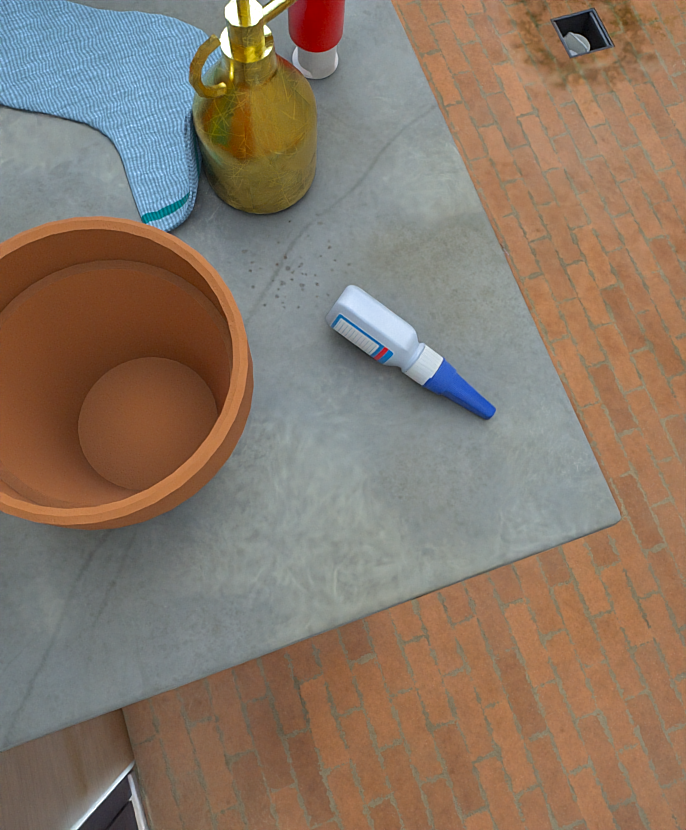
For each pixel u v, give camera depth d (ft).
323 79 1.432
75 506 0.897
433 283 1.320
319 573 1.164
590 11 5.158
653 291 4.548
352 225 1.344
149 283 1.012
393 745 3.736
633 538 4.103
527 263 4.558
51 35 1.416
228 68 1.050
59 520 0.798
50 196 1.329
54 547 1.155
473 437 1.241
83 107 1.373
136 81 1.396
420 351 1.189
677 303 4.534
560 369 4.369
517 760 3.746
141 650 1.118
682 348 4.449
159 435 1.188
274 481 1.202
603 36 5.113
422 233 1.347
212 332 1.010
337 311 1.158
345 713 3.767
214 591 1.148
